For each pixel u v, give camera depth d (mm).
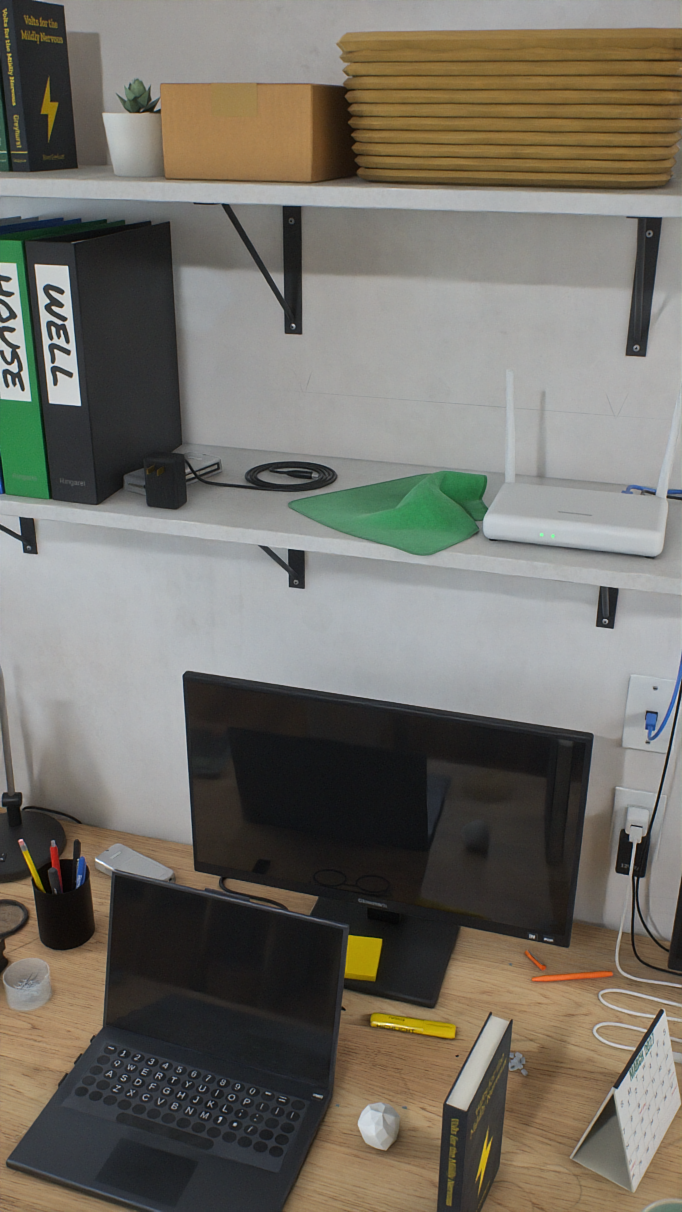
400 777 1447
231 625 1645
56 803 1894
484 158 1059
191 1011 1394
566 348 1344
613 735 1530
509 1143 1296
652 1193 1237
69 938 1580
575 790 1377
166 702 1738
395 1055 1415
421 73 1034
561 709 1538
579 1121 1325
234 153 1102
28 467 1306
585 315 1323
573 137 1021
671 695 1477
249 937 1353
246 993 1365
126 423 1353
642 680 1481
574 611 1475
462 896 1494
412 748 1424
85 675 1765
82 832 1848
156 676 1724
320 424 1478
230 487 1364
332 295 1404
